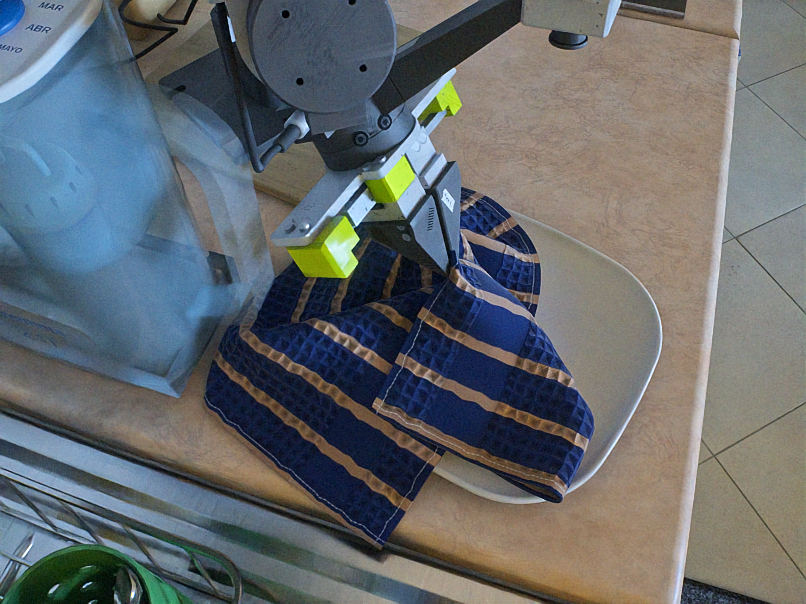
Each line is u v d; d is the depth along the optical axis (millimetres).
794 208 1687
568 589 390
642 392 431
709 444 1364
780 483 1317
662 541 397
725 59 627
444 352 428
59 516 453
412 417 415
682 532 401
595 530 402
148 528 339
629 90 605
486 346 424
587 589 387
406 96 339
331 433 429
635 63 625
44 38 267
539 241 502
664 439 431
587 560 393
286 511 448
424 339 430
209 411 442
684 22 661
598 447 415
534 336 427
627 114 589
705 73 617
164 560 437
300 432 434
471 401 418
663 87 607
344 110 279
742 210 1685
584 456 413
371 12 263
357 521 408
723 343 1486
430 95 401
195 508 443
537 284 481
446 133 580
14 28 271
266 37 258
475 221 505
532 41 644
